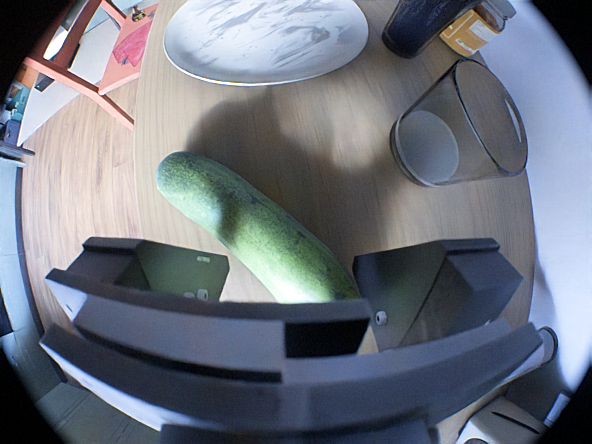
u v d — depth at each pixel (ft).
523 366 0.415
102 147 3.126
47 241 2.879
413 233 0.571
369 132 0.558
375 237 0.558
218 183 0.391
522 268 0.649
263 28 0.504
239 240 0.399
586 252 0.340
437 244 0.180
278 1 0.509
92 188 3.109
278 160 0.531
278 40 0.510
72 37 0.623
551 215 0.552
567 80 0.248
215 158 0.513
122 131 3.186
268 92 0.527
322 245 0.438
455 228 0.590
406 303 0.232
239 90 0.519
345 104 0.551
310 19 0.521
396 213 0.565
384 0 0.580
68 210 3.007
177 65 0.434
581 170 0.331
